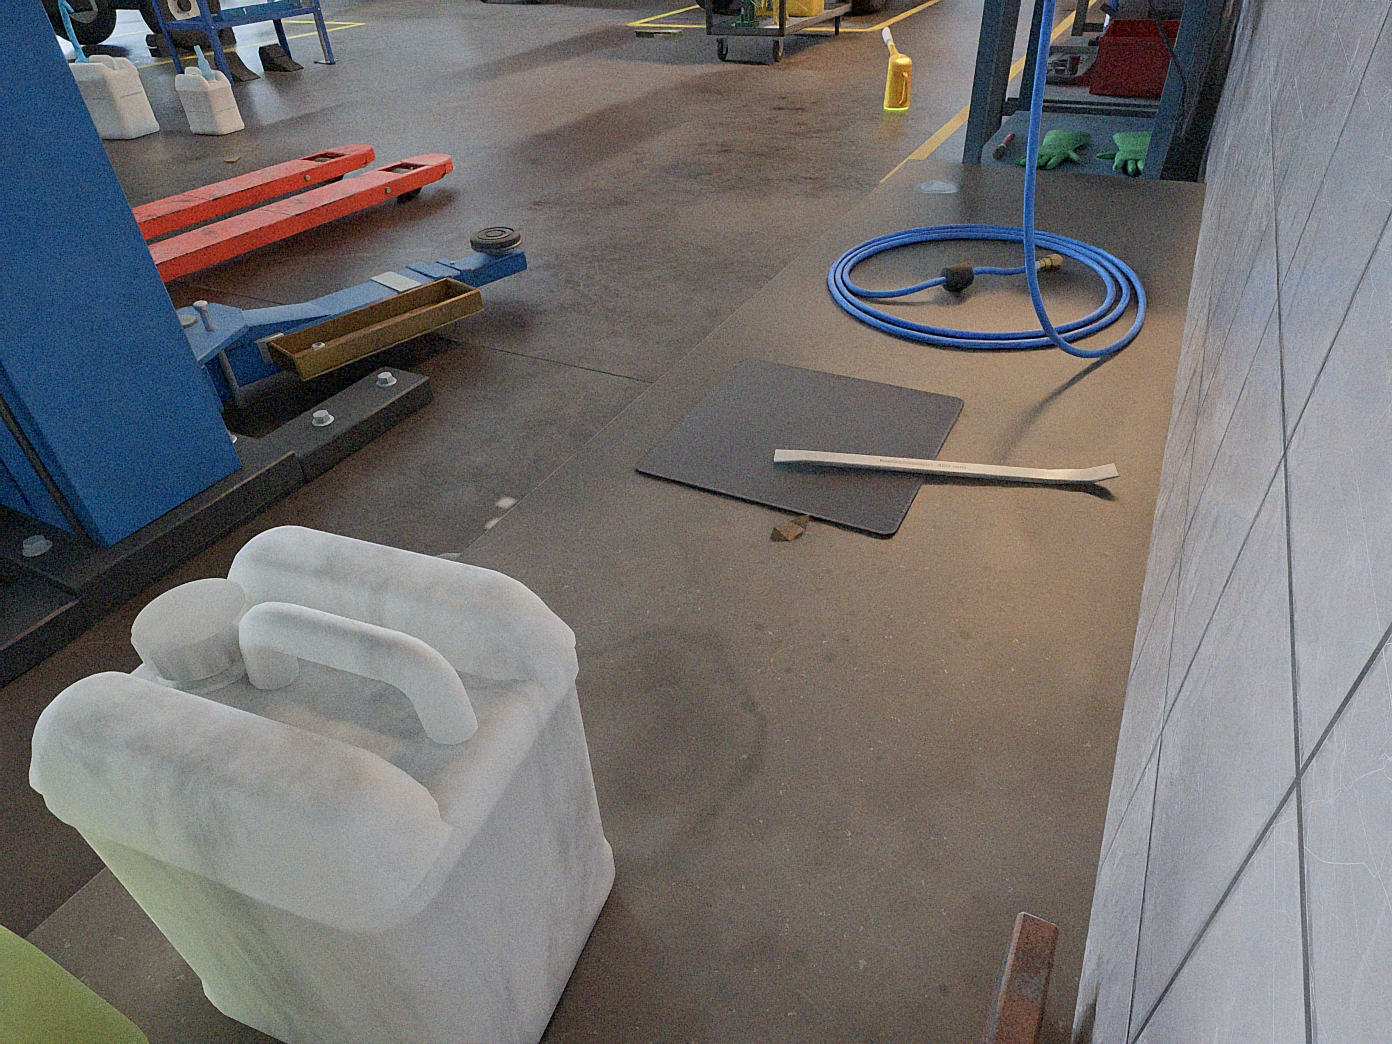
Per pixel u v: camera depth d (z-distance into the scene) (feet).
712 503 3.314
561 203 8.852
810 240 7.649
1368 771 0.689
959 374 4.069
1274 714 0.985
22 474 3.977
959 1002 1.823
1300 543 1.077
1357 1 1.807
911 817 2.183
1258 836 0.920
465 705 1.355
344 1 26.884
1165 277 4.898
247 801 1.180
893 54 11.477
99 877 2.143
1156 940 1.253
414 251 7.855
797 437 3.650
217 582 1.548
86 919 2.055
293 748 1.236
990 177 6.597
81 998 1.263
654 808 2.236
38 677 3.681
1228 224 3.453
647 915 2.005
